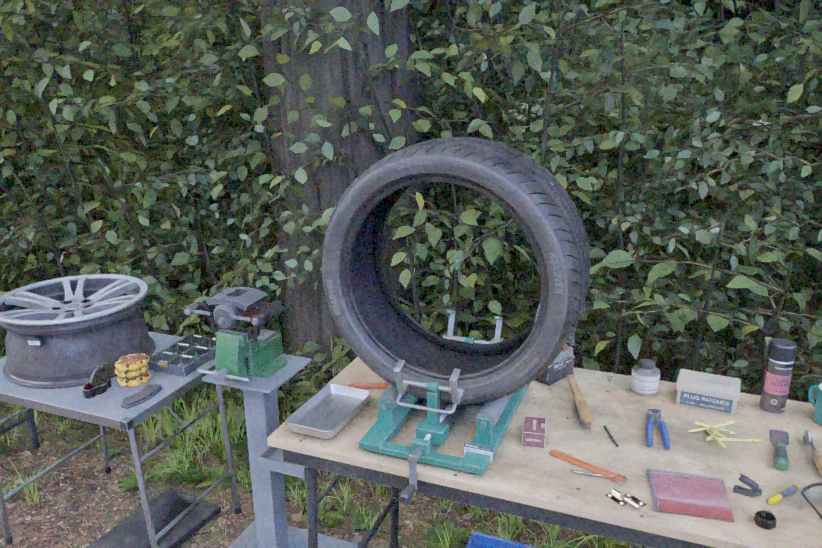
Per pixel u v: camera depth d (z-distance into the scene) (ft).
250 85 10.321
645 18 6.203
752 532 4.592
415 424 5.985
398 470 5.381
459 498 5.258
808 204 10.112
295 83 9.223
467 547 7.374
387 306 6.495
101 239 11.195
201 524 8.822
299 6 8.863
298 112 9.360
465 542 8.510
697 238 7.072
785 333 9.067
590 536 7.948
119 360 7.625
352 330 5.749
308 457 5.719
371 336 5.767
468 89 7.661
